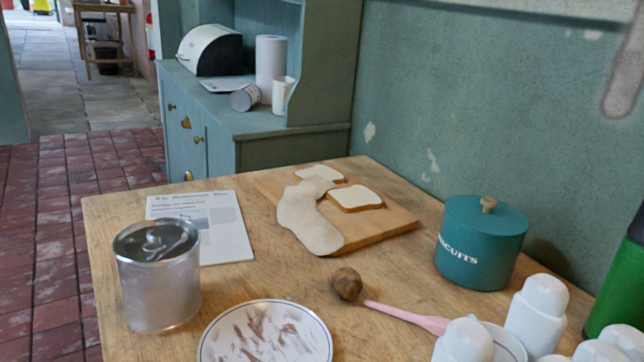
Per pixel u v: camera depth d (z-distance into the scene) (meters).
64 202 2.391
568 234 0.841
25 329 1.569
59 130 3.366
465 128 1.022
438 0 1.037
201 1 2.085
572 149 0.810
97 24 6.979
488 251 0.743
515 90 0.894
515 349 0.574
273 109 1.435
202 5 2.094
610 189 0.763
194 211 0.945
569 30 0.783
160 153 3.122
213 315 0.674
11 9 9.718
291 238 0.889
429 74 1.098
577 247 0.830
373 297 0.743
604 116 0.753
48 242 2.049
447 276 0.803
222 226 0.899
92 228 0.864
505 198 0.954
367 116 1.357
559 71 0.809
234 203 0.992
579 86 0.782
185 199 0.990
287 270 0.791
